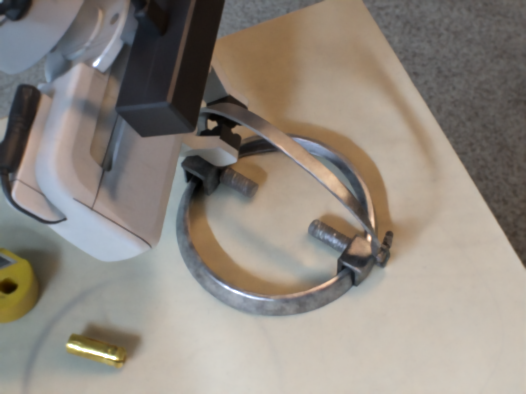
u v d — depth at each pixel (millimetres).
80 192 539
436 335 624
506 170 1575
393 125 691
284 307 626
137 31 538
